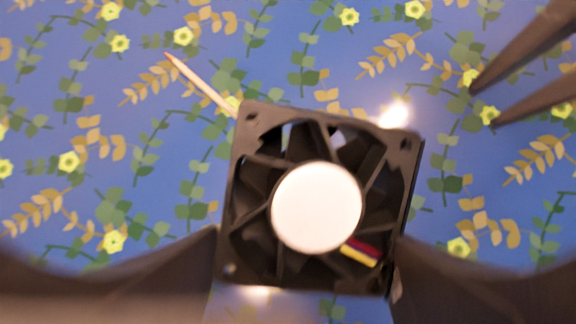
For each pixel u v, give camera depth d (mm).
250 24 399
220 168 371
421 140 119
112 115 386
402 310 118
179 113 384
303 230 118
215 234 147
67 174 377
